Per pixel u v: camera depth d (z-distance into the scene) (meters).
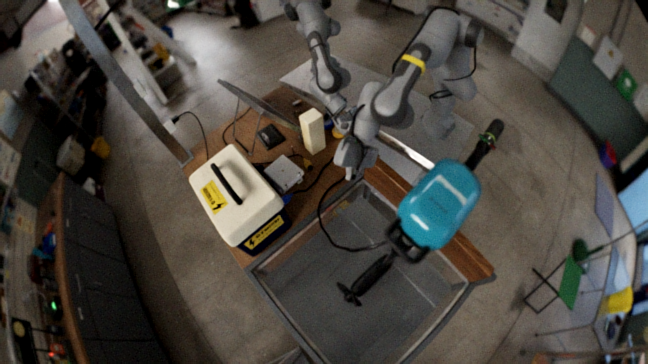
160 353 1.333
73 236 1.177
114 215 2.087
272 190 0.739
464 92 0.735
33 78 1.163
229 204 0.733
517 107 2.104
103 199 2.197
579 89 1.615
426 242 0.404
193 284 1.698
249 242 0.795
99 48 0.476
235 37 3.458
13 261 0.696
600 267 1.096
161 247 1.869
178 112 2.665
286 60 2.813
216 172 0.726
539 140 1.865
